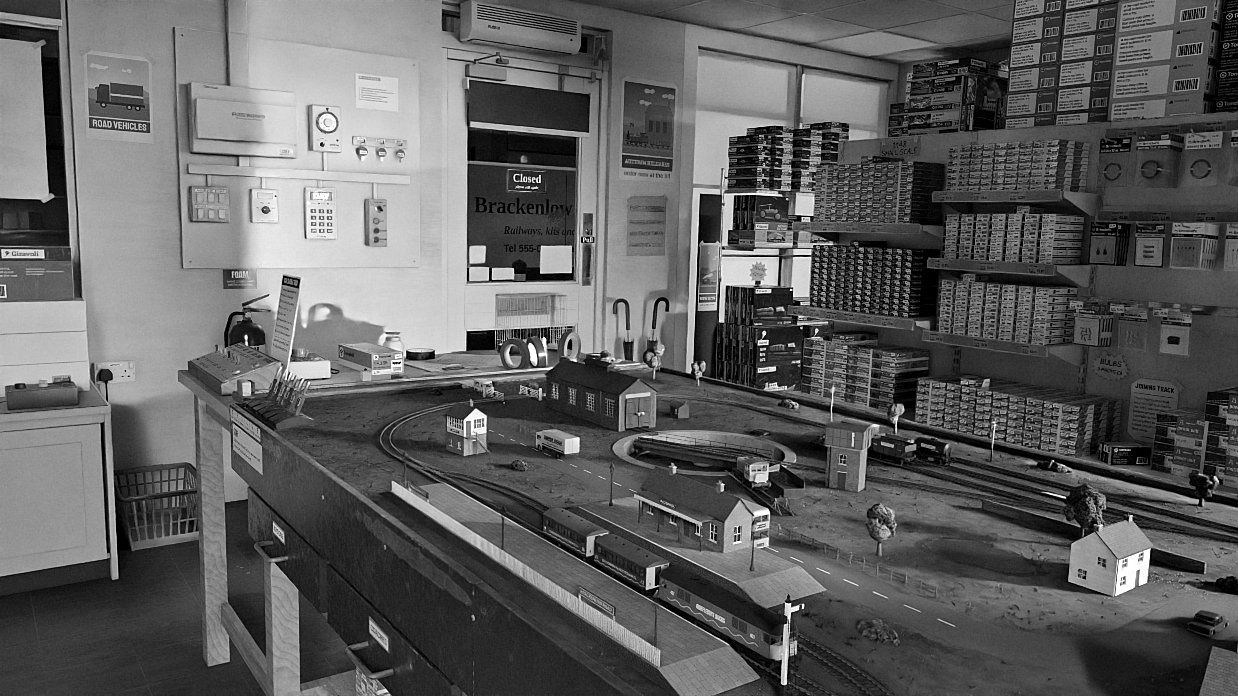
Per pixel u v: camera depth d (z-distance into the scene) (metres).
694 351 5.428
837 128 5.545
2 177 3.529
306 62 4.020
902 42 5.586
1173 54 2.994
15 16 3.430
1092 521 1.239
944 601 1.075
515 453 1.711
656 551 1.196
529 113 4.696
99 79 3.592
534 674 0.955
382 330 4.394
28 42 3.523
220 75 3.826
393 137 4.288
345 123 4.151
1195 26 2.937
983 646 0.958
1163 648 0.965
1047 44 3.375
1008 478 1.629
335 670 2.585
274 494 1.761
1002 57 5.683
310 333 4.196
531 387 2.402
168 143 3.762
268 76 3.936
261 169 3.943
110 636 2.755
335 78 4.100
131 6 3.625
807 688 0.861
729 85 5.501
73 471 3.063
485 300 4.749
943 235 3.418
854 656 0.931
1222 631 1.011
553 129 4.779
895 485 1.561
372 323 4.361
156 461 3.886
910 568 1.177
